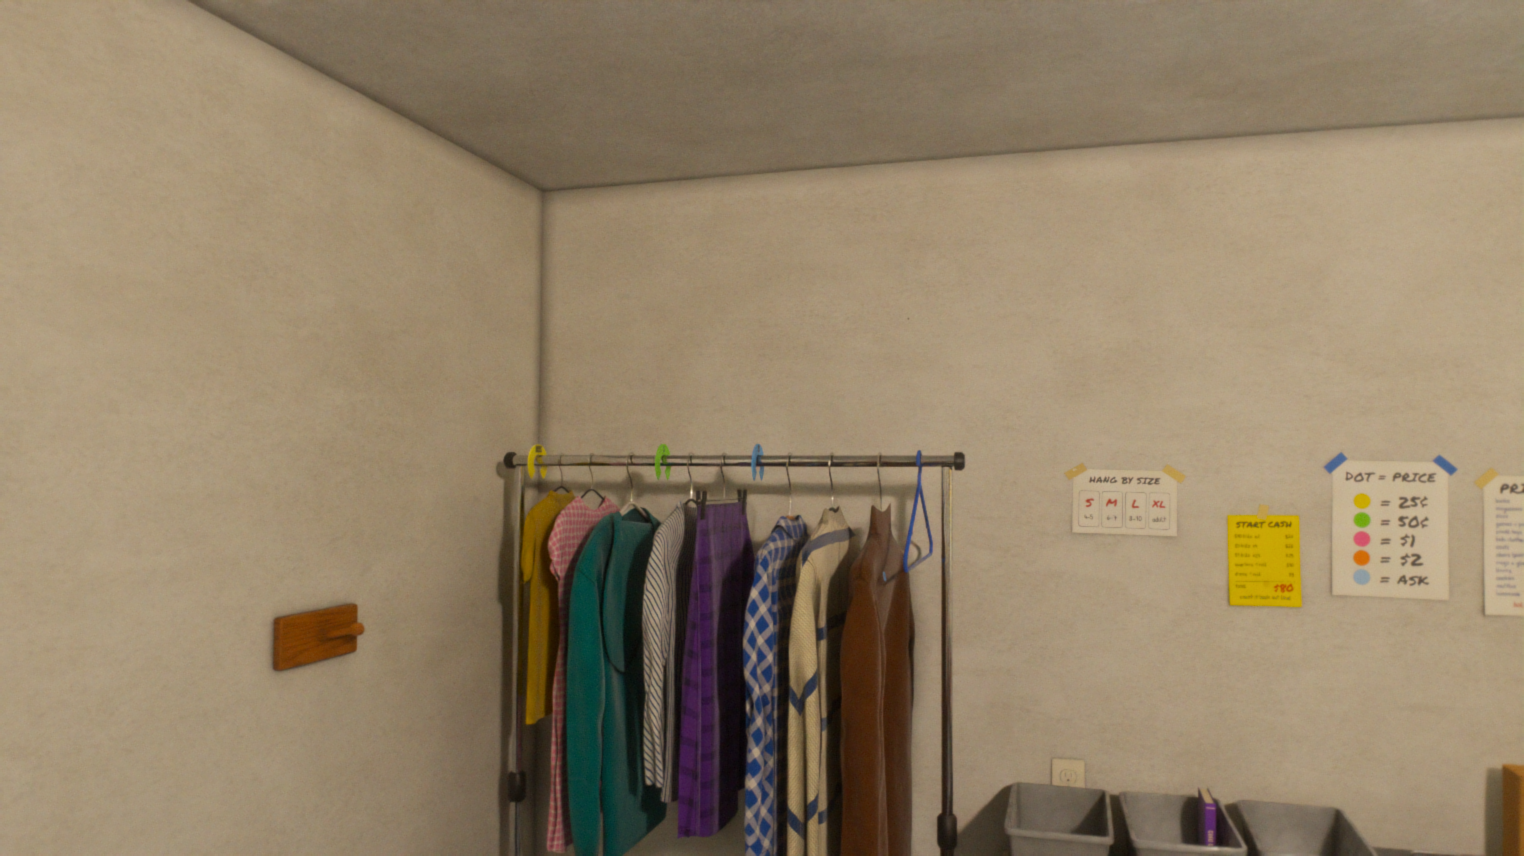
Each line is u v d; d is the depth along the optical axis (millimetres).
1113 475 2184
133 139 1430
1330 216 2084
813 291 2394
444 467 2176
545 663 2160
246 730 1627
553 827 2047
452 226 2212
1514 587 1958
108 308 1391
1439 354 2015
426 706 2103
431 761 2116
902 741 2120
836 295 2378
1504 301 1986
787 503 2390
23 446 1270
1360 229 2066
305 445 1768
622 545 2068
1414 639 2006
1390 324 2043
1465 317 2004
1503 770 1892
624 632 2111
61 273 1323
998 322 2269
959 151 2262
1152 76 1815
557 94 1923
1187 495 2141
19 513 1264
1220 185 2148
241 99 1627
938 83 1861
